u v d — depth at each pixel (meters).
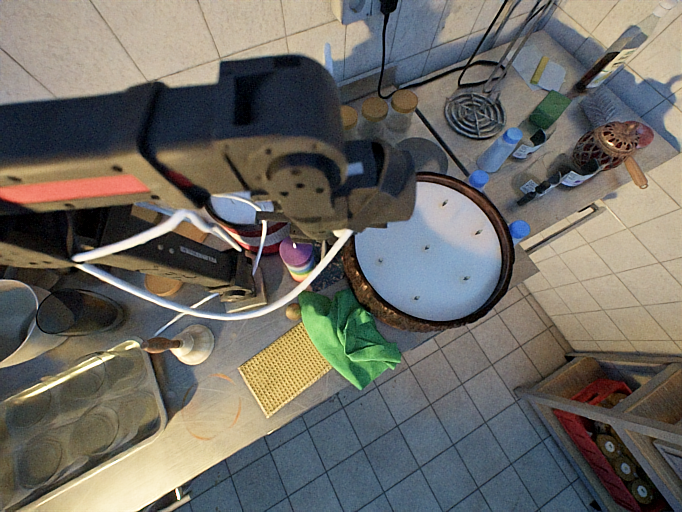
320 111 0.138
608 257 1.030
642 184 0.657
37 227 0.202
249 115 0.163
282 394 0.513
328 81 0.151
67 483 0.448
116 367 0.524
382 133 0.724
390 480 1.185
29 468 0.470
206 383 0.522
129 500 0.462
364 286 0.461
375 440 1.232
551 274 1.295
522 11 0.806
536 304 1.449
